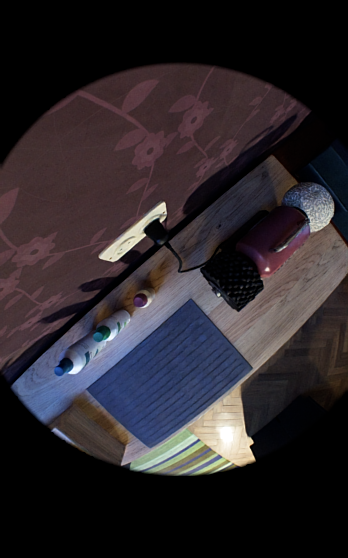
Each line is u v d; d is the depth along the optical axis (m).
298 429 1.099
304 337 1.403
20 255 0.143
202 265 0.488
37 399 0.465
